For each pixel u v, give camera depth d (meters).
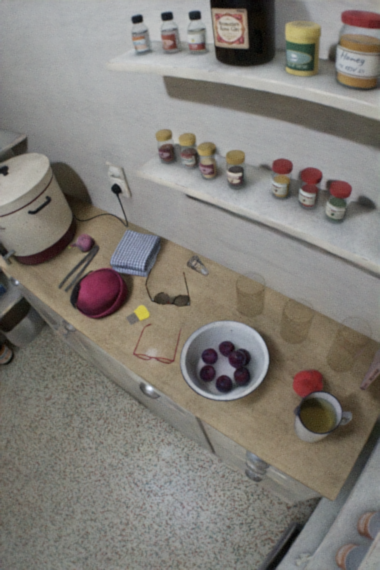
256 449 0.891
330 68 0.497
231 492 1.570
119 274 1.320
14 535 1.507
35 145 1.516
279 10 0.507
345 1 0.429
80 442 1.807
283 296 1.169
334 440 0.871
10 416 1.936
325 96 0.445
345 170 0.687
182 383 1.034
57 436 1.838
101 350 1.300
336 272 0.935
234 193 0.780
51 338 2.242
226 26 0.468
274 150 0.769
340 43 0.410
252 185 0.790
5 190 1.150
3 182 1.180
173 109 0.858
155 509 1.559
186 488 1.608
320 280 1.004
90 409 1.920
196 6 0.587
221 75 0.523
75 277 1.318
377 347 1.011
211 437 1.241
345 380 0.967
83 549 1.457
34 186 1.162
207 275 1.249
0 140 1.498
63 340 2.175
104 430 1.837
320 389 0.911
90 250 1.419
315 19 0.484
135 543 1.463
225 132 0.817
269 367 1.028
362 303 0.953
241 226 1.056
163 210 1.263
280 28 0.534
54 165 1.548
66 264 1.391
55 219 1.321
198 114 0.823
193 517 1.517
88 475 1.692
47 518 1.561
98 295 1.150
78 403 1.949
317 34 0.425
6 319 2.162
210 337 1.066
